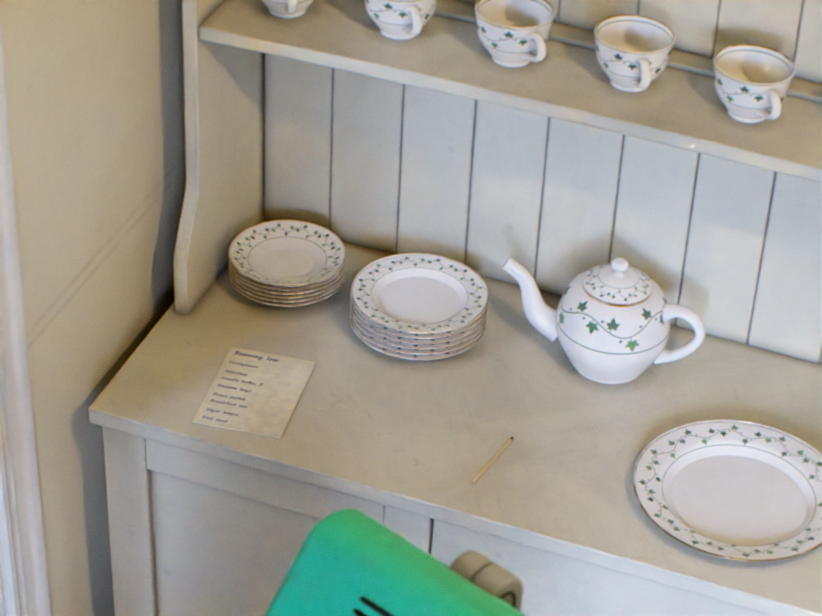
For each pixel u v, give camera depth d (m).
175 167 2.672
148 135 2.567
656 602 2.416
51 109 2.308
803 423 2.556
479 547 2.465
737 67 2.343
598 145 2.562
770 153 2.281
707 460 2.492
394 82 2.613
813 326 2.608
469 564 1.264
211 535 2.630
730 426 2.514
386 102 2.636
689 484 2.460
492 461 2.487
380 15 2.400
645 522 2.421
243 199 2.741
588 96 2.354
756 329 2.644
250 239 2.719
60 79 2.307
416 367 2.613
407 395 2.573
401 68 2.386
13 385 2.394
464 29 2.455
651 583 2.401
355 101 2.652
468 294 2.634
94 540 2.771
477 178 2.658
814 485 2.450
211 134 2.580
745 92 2.279
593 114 2.329
